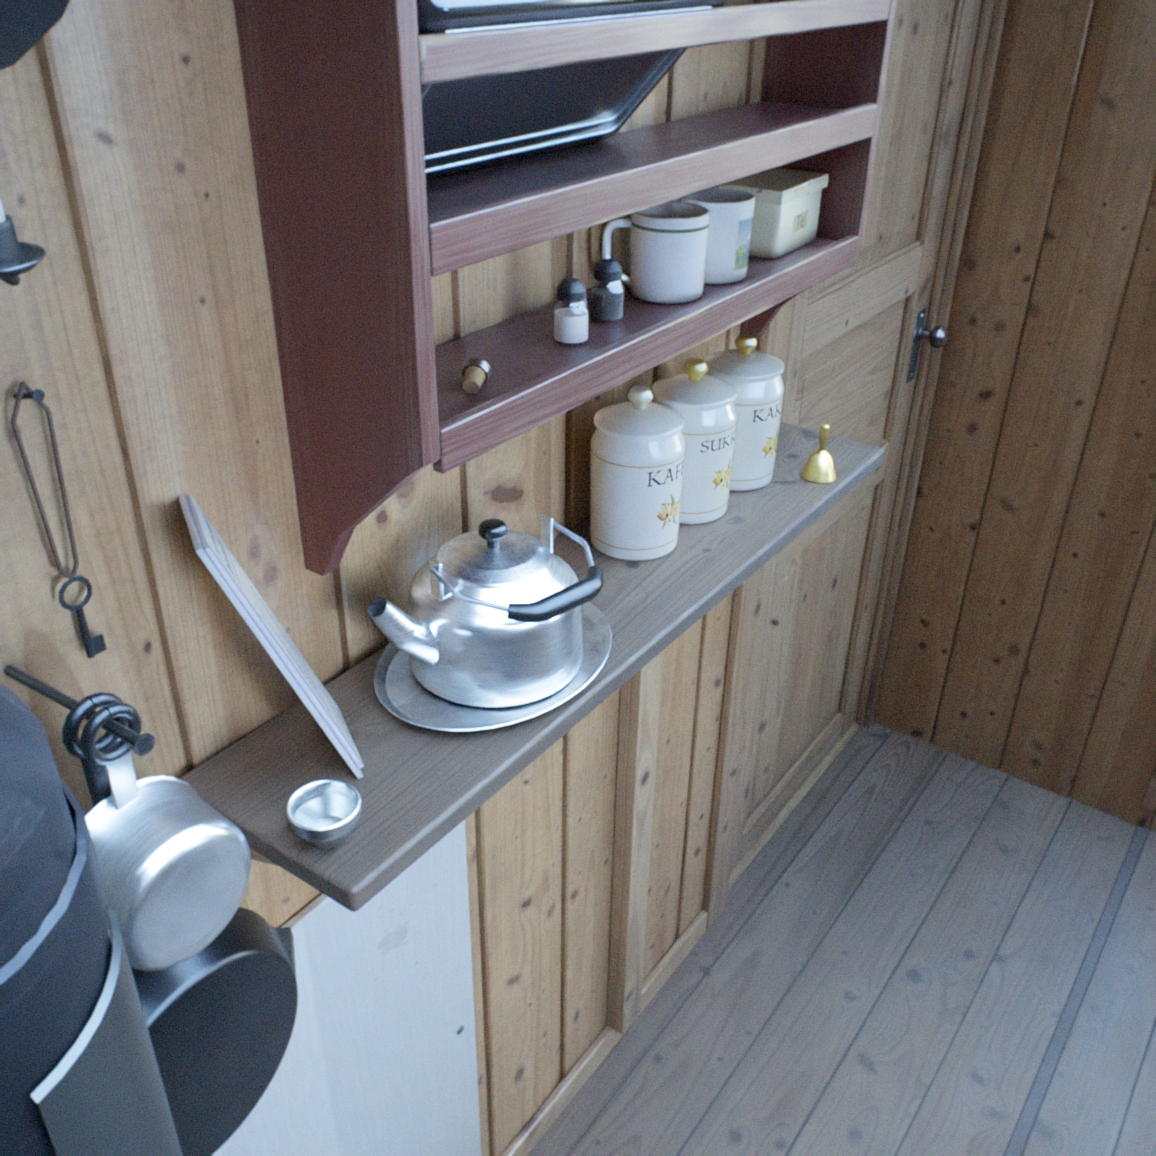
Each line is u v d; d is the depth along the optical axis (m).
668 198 0.988
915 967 2.104
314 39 0.722
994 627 2.453
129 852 0.713
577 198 0.879
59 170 0.701
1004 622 2.434
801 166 1.378
